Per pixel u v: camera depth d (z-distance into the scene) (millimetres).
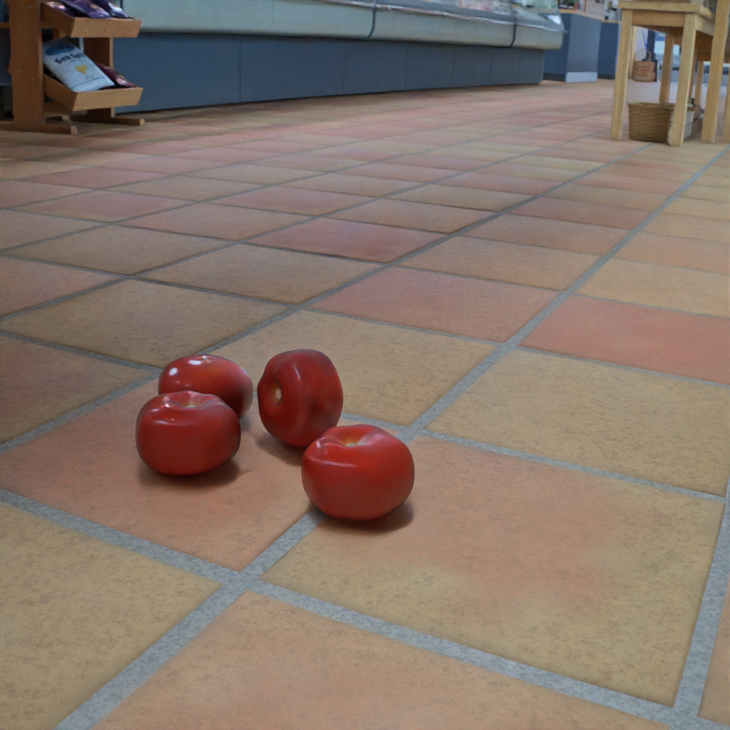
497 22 7853
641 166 3052
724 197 2468
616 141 3878
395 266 1530
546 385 1017
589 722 503
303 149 3068
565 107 6081
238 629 577
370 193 2232
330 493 690
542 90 8500
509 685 534
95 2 3438
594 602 618
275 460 813
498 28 8107
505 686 533
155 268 1461
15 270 1416
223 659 547
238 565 648
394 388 991
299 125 3940
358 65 6239
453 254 1624
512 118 4832
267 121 4062
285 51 5367
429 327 1206
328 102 5444
